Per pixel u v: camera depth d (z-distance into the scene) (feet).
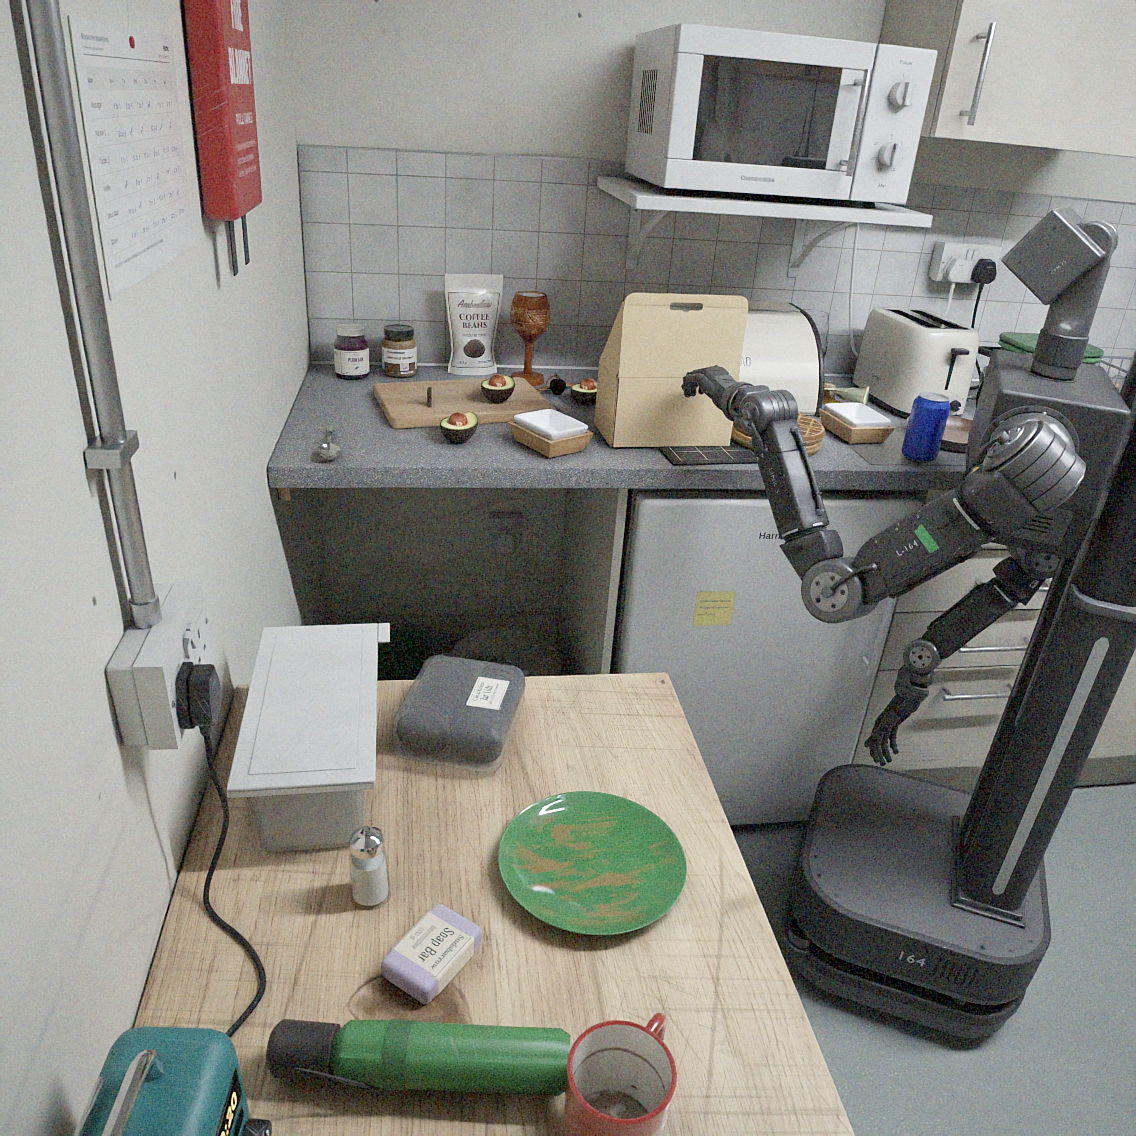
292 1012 2.513
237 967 2.630
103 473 2.329
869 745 5.675
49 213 1.979
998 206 6.567
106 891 2.294
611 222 6.246
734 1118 2.323
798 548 4.262
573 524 6.836
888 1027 5.252
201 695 2.452
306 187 5.857
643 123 5.436
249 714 3.136
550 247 6.270
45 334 1.966
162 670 2.328
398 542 7.240
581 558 6.488
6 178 1.767
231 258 3.859
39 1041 1.863
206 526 3.418
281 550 5.142
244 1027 2.460
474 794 3.365
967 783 7.116
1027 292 6.931
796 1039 2.540
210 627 3.463
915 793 5.935
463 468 4.834
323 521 7.059
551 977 2.678
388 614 7.550
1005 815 4.750
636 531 5.244
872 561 4.023
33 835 1.876
